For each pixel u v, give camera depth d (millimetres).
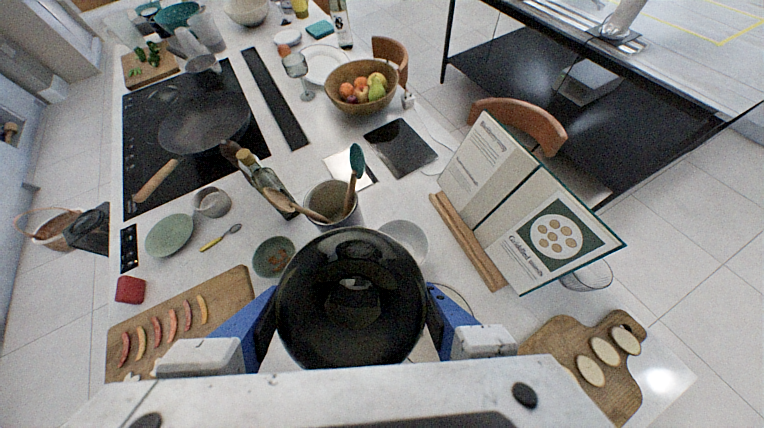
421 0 3356
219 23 1435
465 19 3025
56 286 1703
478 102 1062
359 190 783
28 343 1529
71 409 1339
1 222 1798
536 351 524
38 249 1863
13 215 1938
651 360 516
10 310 1642
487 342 85
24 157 2333
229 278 651
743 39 1142
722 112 941
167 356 73
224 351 76
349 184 554
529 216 514
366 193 776
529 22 1394
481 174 600
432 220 713
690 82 1029
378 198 763
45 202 2090
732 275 1415
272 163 868
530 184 505
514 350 84
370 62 956
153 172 885
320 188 622
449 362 73
